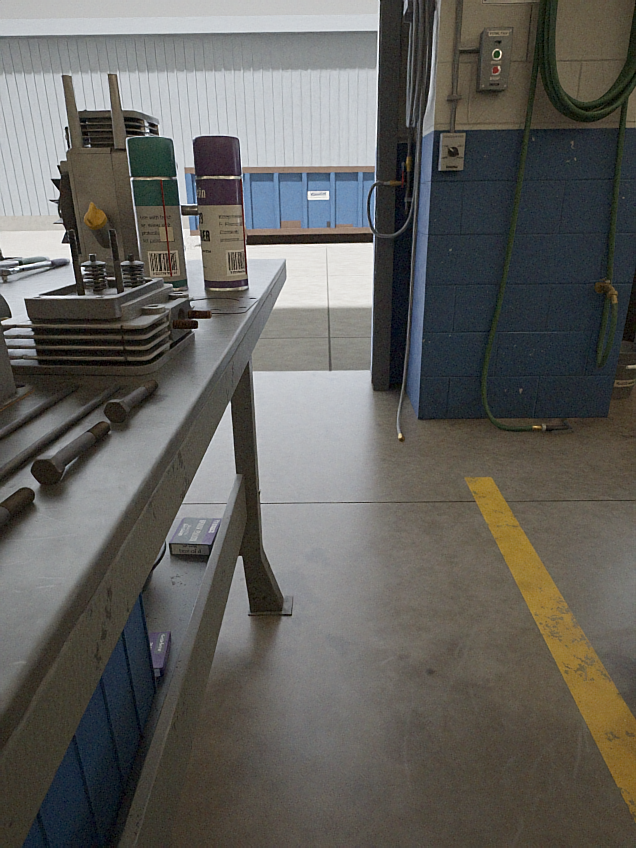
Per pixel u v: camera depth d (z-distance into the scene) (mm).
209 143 749
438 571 1587
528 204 2321
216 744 1092
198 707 820
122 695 751
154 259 803
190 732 771
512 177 2284
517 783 1013
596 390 2616
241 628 1385
